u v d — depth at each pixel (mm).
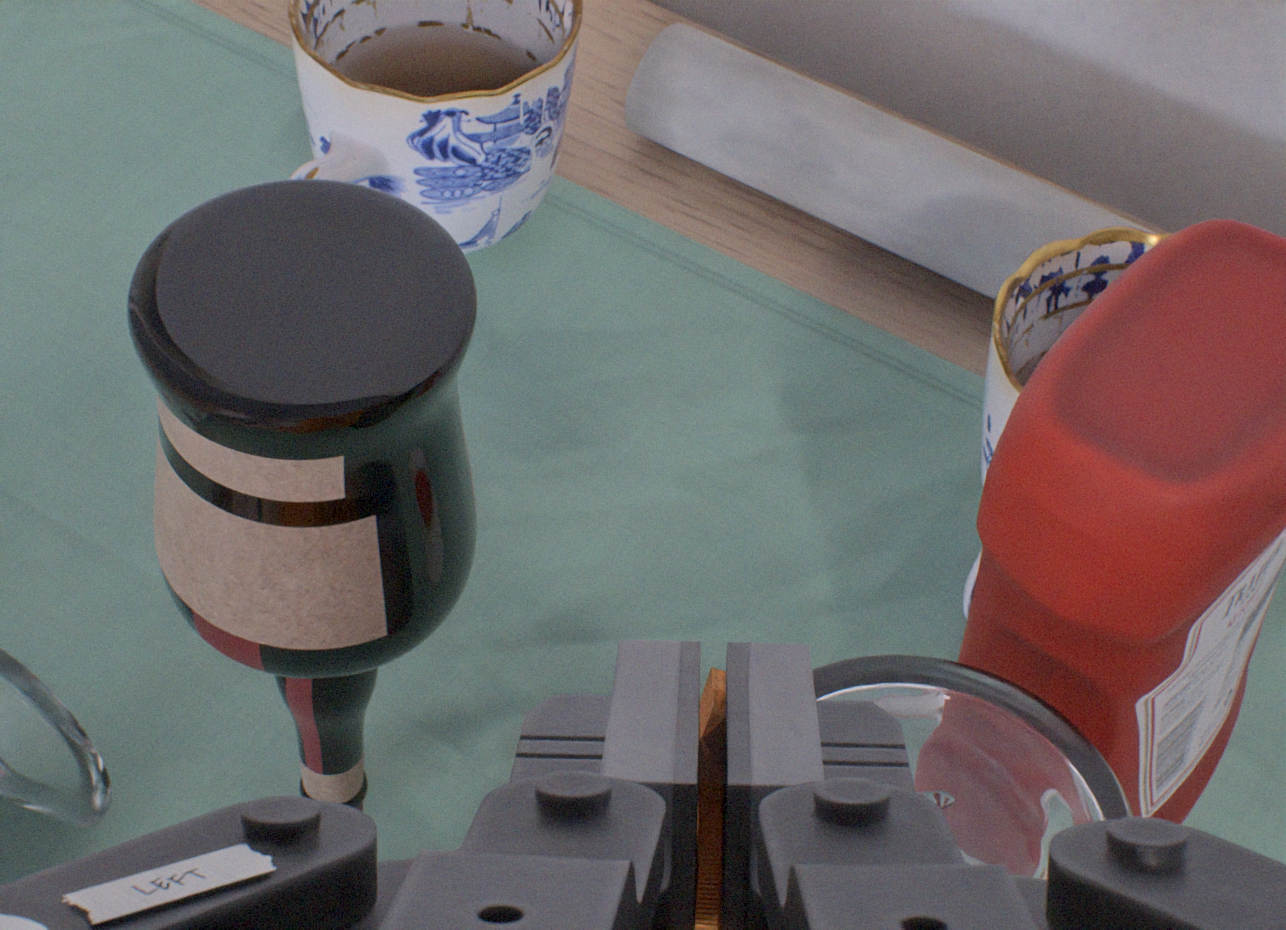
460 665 606
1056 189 687
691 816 174
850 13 770
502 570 626
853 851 159
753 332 686
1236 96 711
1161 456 438
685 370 675
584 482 647
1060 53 735
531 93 647
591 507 641
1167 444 440
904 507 647
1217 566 443
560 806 163
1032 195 680
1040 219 675
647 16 775
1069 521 440
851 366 680
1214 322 461
